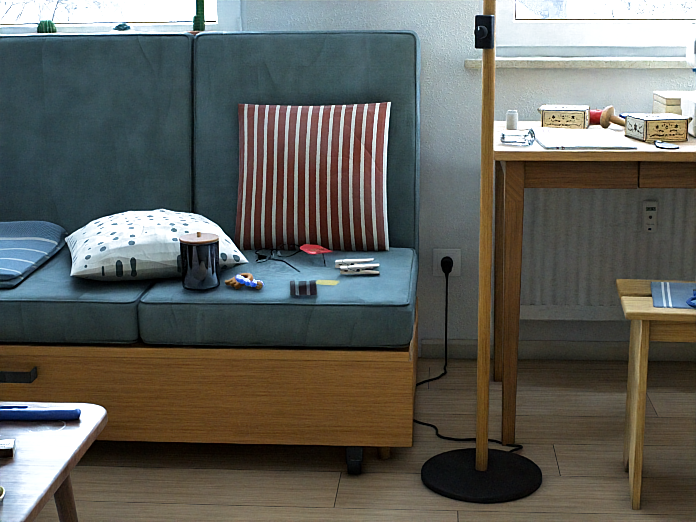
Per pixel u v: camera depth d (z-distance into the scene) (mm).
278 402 2646
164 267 2714
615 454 2783
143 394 2666
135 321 2629
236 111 3169
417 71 3144
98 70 3190
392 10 3291
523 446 2839
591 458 2762
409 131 3142
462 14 3279
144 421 2682
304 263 2932
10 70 3210
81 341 2649
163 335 2623
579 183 2677
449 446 2844
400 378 2611
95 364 2657
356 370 2614
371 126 3061
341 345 2604
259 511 2501
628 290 2541
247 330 2605
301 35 3151
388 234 3162
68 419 1888
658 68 3274
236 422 2666
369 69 3136
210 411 2664
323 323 2588
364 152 3033
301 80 3150
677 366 3416
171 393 2661
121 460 2776
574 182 2678
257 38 3156
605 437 2888
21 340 2659
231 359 2630
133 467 2735
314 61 3145
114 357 2650
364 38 3135
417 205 3172
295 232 3015
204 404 2661
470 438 2871
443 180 3397
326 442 2661
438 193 3407
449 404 3129
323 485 2629
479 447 2633
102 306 2620
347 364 2612
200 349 2630
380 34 3137
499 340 3273
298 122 3058
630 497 2526
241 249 3061
